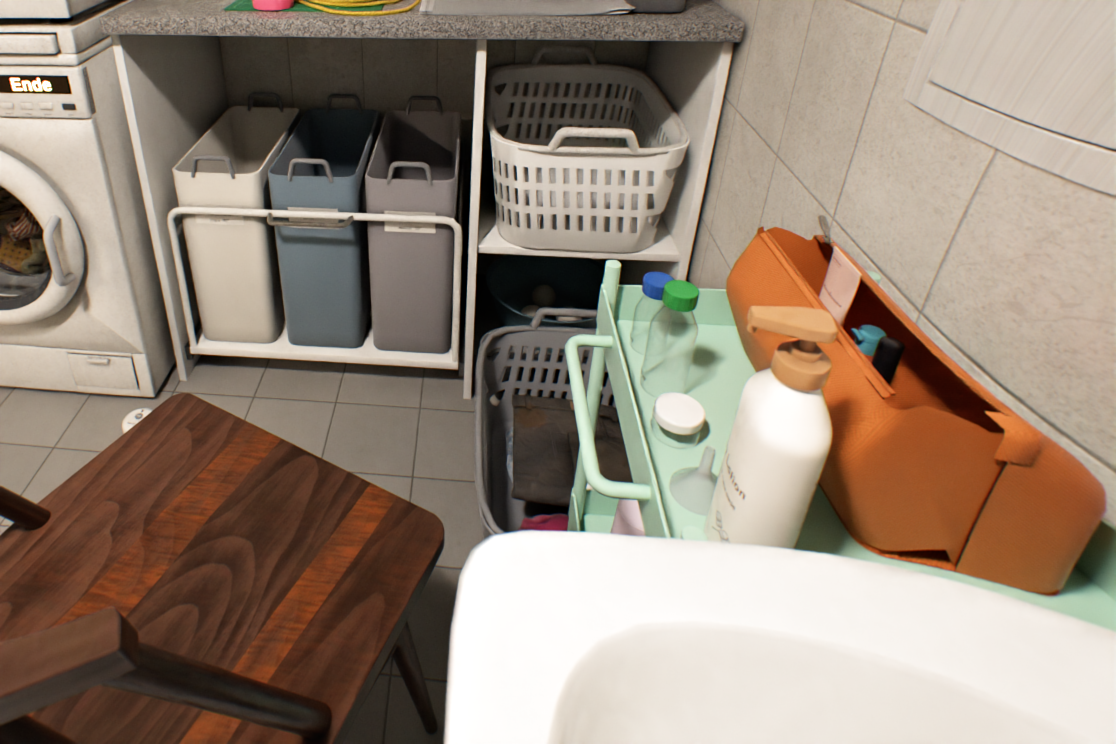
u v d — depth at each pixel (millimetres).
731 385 678
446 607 1230
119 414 1660
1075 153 579
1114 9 574
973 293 659
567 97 1832
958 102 682
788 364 427
